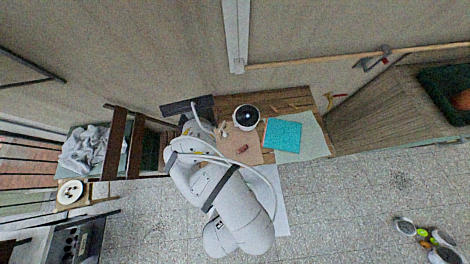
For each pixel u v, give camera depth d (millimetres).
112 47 478
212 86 743
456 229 1170
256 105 800
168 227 1228
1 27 385
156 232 1217
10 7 348
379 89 829
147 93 734
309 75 751
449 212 1214
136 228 1232
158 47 498
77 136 898
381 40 585
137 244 1190
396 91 745
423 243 1110
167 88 715
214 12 414
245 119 646
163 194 1324
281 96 816
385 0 438
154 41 475
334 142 1279
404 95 713
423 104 642
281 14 442
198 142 268
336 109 1194
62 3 353
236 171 278
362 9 456
